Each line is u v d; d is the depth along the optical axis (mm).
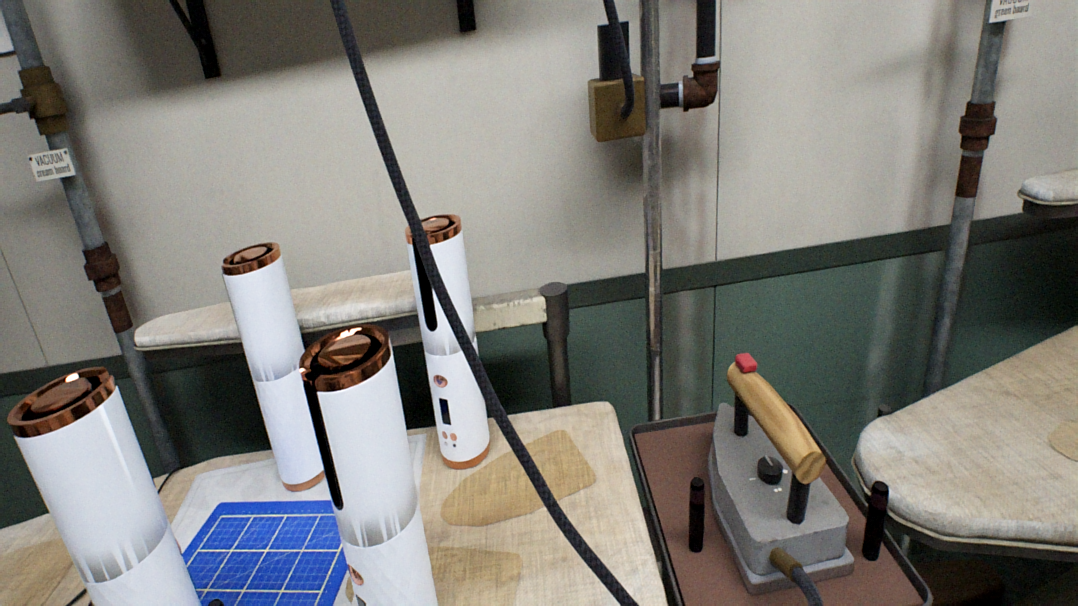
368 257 871
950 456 617
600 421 765
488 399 507
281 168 822
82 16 747
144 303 886
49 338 902
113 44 759
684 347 937
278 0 748
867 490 626
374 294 766
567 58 783
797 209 863
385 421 408
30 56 707
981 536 554
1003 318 936
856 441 1011
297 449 708
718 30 775
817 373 961
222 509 714
